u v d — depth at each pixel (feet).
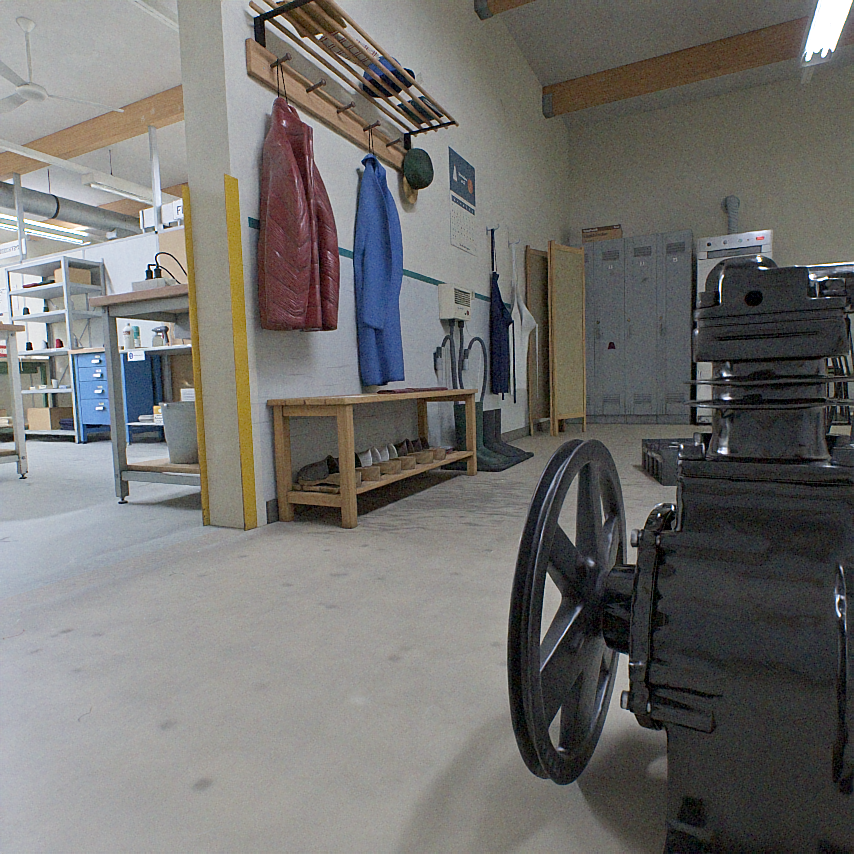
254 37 6.515
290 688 3.059
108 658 3.470
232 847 2.013
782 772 1.734
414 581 4.638
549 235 18.223
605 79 16.524
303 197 6.161
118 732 2.714
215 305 6.473
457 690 2.986
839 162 16.995
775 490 1.762
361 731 2.661
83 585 4.798
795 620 1.690
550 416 15.694
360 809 2.173
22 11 13.181
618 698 2.864
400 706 2.856
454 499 7.791
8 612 4.255
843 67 16.765
